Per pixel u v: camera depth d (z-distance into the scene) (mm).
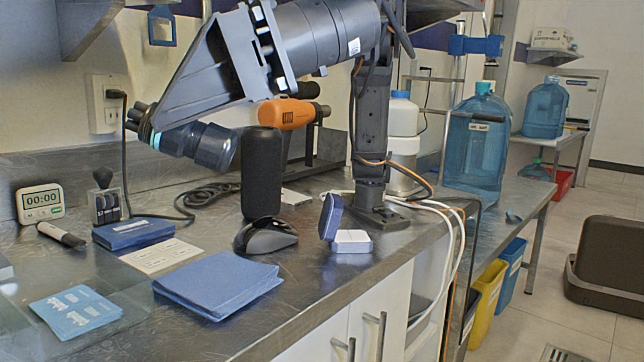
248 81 317
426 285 1195
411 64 1904
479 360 1752
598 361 1787
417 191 1065
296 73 357
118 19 865
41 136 795
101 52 851
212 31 321
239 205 905
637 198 4269
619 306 2129
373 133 781
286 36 335
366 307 742
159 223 745
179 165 1022
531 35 3505
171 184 1014
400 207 950
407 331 958
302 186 1068
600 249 2037
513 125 3609
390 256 709
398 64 1730
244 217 829
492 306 1842
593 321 2077
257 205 799
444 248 1142
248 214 810
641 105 5195
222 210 870
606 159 5511
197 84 324
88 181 858
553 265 2663
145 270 609
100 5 674
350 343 636
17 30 734
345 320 690
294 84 325
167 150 333
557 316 2102
